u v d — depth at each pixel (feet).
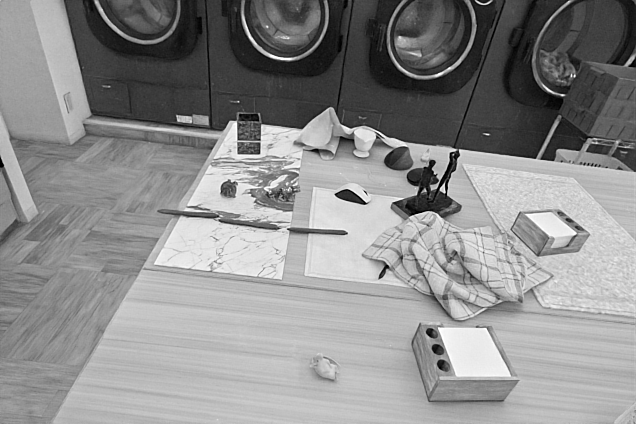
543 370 2.136
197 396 1.801
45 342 4.660
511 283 2.456
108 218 6.685
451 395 1.882
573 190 3.949
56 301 5.161
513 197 3.679
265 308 2.274
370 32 7.718
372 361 2.063
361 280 2.551
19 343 4.611
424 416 1.847
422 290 2.505
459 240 2.639
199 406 1.765
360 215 3.161
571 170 4.384
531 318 2.446
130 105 9.003
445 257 2.666
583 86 7.318
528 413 1.918
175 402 1.767
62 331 4.807
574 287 2.716
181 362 1.932
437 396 1.879
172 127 9.161
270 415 1.769
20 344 4.602
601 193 3.997
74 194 7.132
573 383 2.089
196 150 9.043
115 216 6.750
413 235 2.709
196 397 1.797
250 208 3.060
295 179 3.501
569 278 2.791
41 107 8.098
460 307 2.390
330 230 2.886
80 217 6.621
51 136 8.475
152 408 1.733
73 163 7.992
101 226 6.494
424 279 2.522
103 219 6.648
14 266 5.570
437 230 3.006
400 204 3.227
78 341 4.722
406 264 2.605
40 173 7.561
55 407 4.070
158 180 7.831
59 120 8.254
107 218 6.681
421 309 2.405
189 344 2.020
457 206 3.306
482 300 2.385
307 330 2.180
